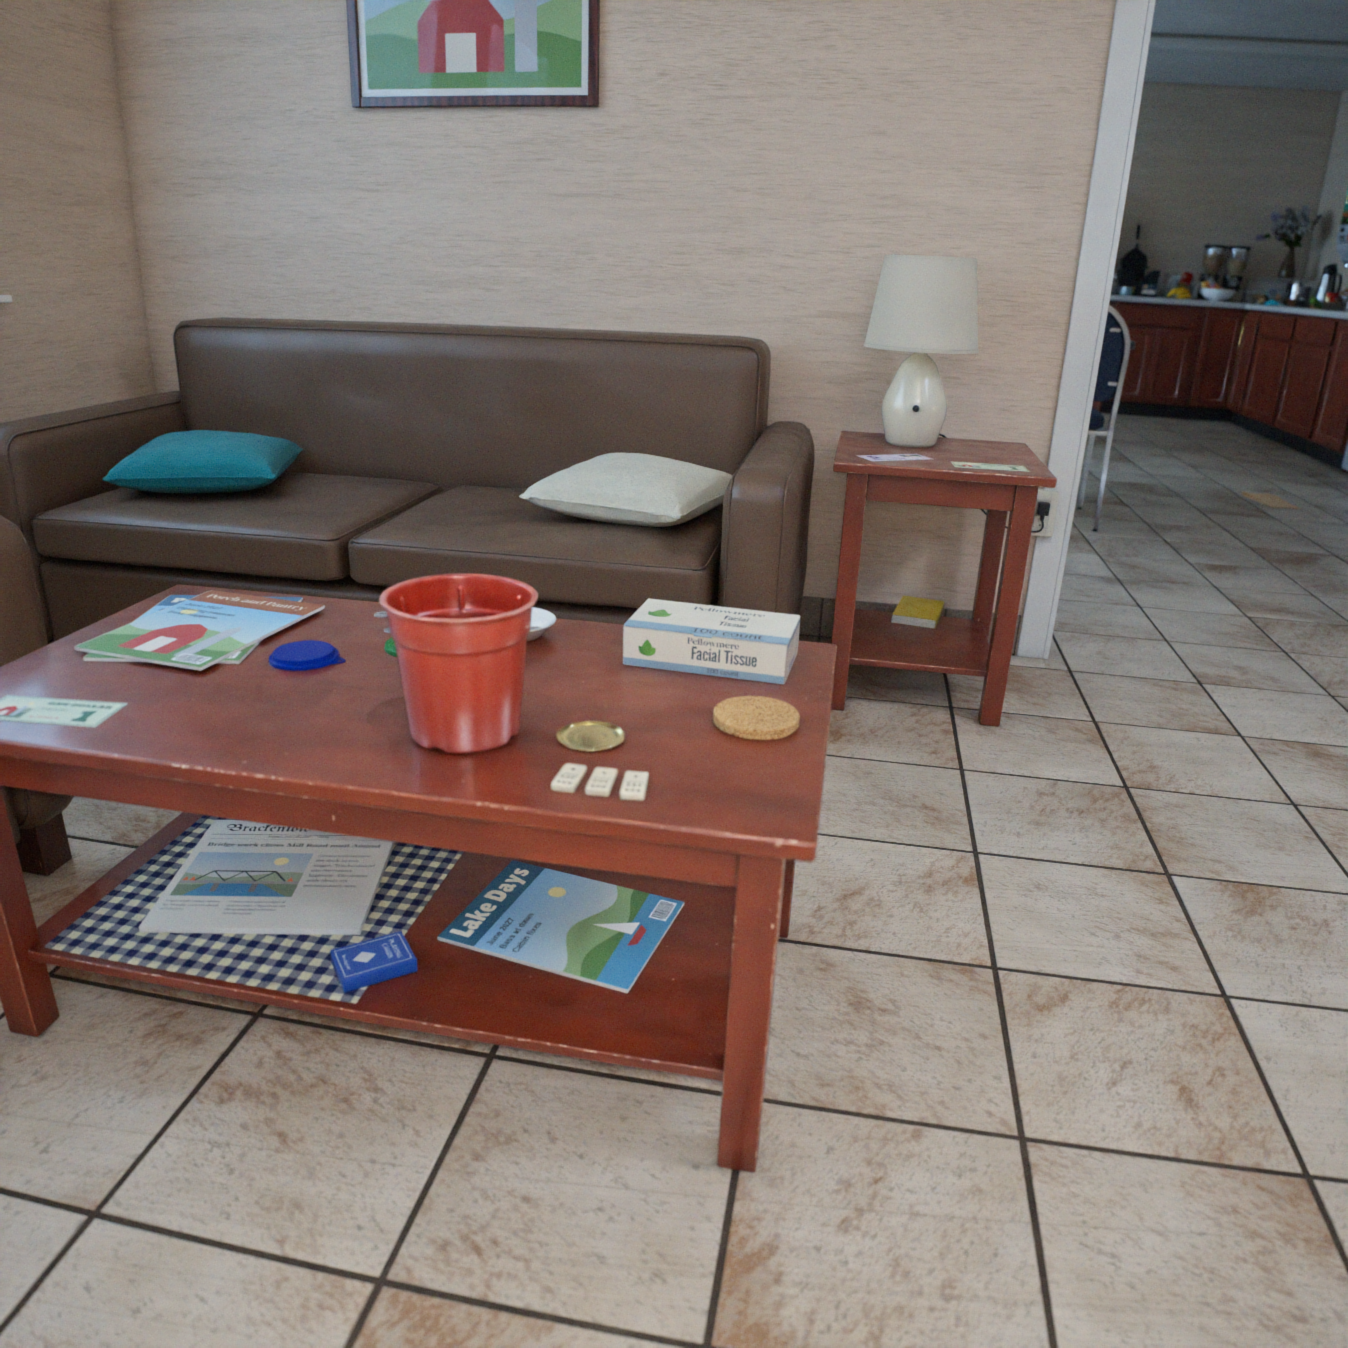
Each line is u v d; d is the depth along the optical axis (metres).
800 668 1.356
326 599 1.562
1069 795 2.025
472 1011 1.201
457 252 2.651
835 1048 1.341
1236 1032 1.383
